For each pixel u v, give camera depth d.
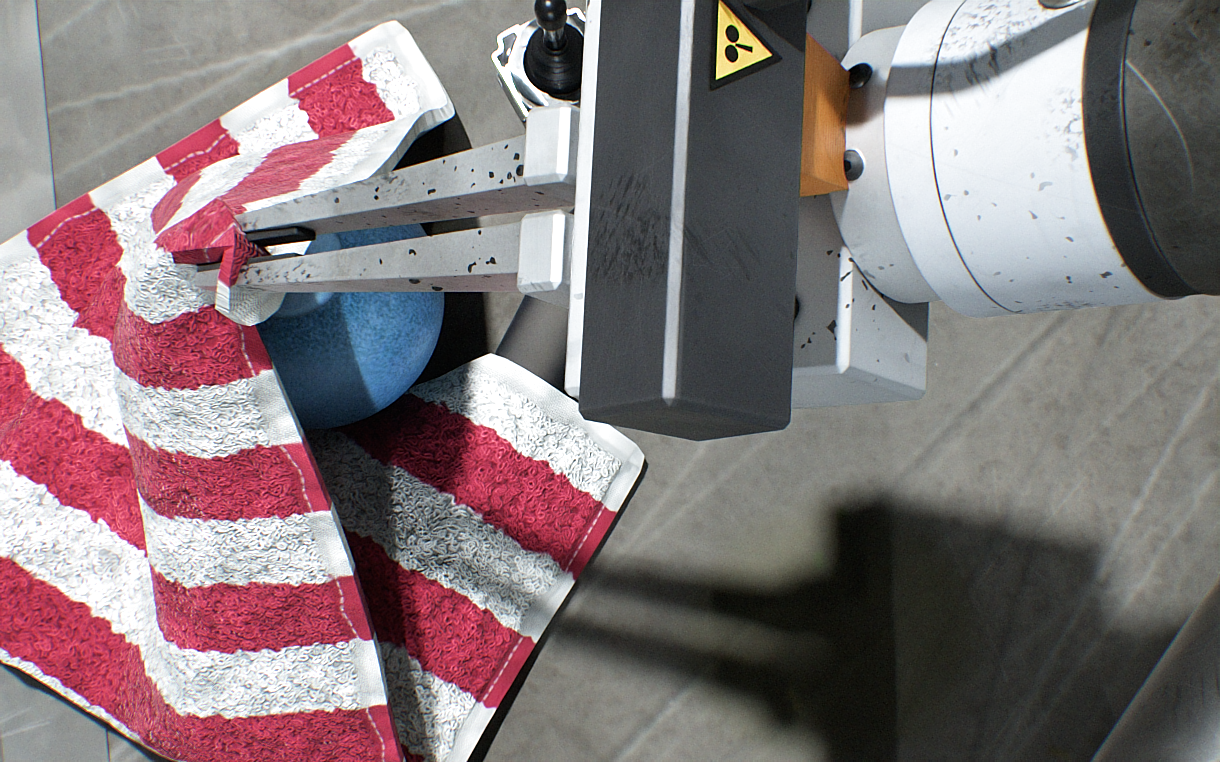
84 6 0.848
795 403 0.552
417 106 0.831
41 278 0.830
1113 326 0.826
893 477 0.820
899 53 0.506
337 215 0.619
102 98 0.844
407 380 0.784
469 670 0.800
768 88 0.486
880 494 0.819
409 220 0.620
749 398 0.474
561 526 0.809
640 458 0.817
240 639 0.742
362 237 0.762
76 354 0.803
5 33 0.847
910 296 0.527
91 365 0.802
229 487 0.709
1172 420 0.821
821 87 0.504
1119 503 0.818
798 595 0.815
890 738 0.809
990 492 0.819
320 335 0.755
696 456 0.823
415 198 0.603
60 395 0.799
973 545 0.817
